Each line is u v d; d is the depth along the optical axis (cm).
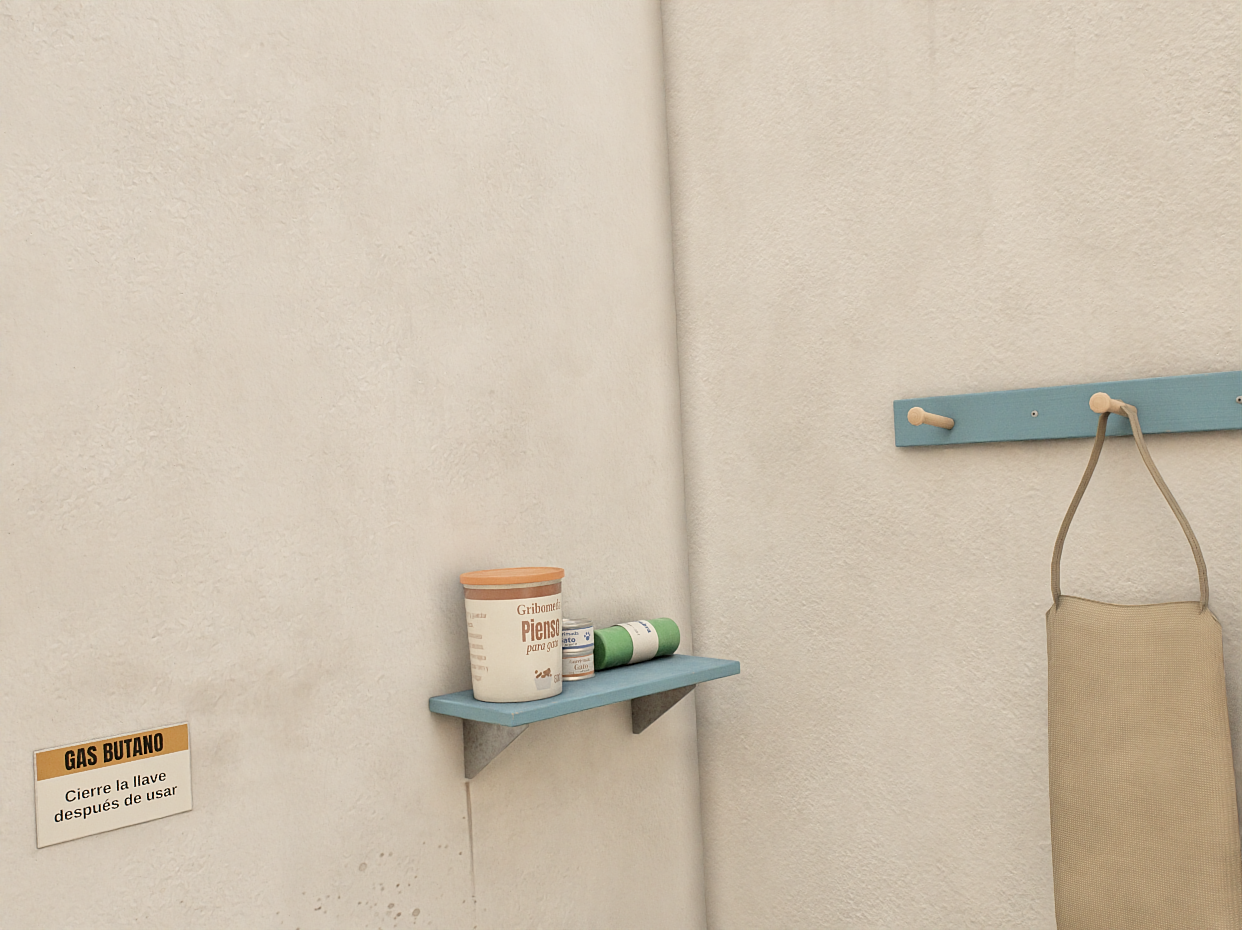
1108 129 135.9
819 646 167.3
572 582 168.5
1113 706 130.9
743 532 176.3
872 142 157.9
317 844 140.7
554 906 164.6
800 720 170.2
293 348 140.4
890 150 156.1
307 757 140.1
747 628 176.5
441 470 154.0
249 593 135.8
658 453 180.8
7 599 118.9
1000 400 144.4
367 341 147.1
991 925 150.3
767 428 172.3
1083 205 138.2
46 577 121.3
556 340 167.8
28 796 119.7
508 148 163.0
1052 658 136.4
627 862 174.0
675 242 183.7
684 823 182.3
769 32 169.3
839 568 164.3
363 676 145.4
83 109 125.2
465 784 155.1
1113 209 135.8
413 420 151.3
